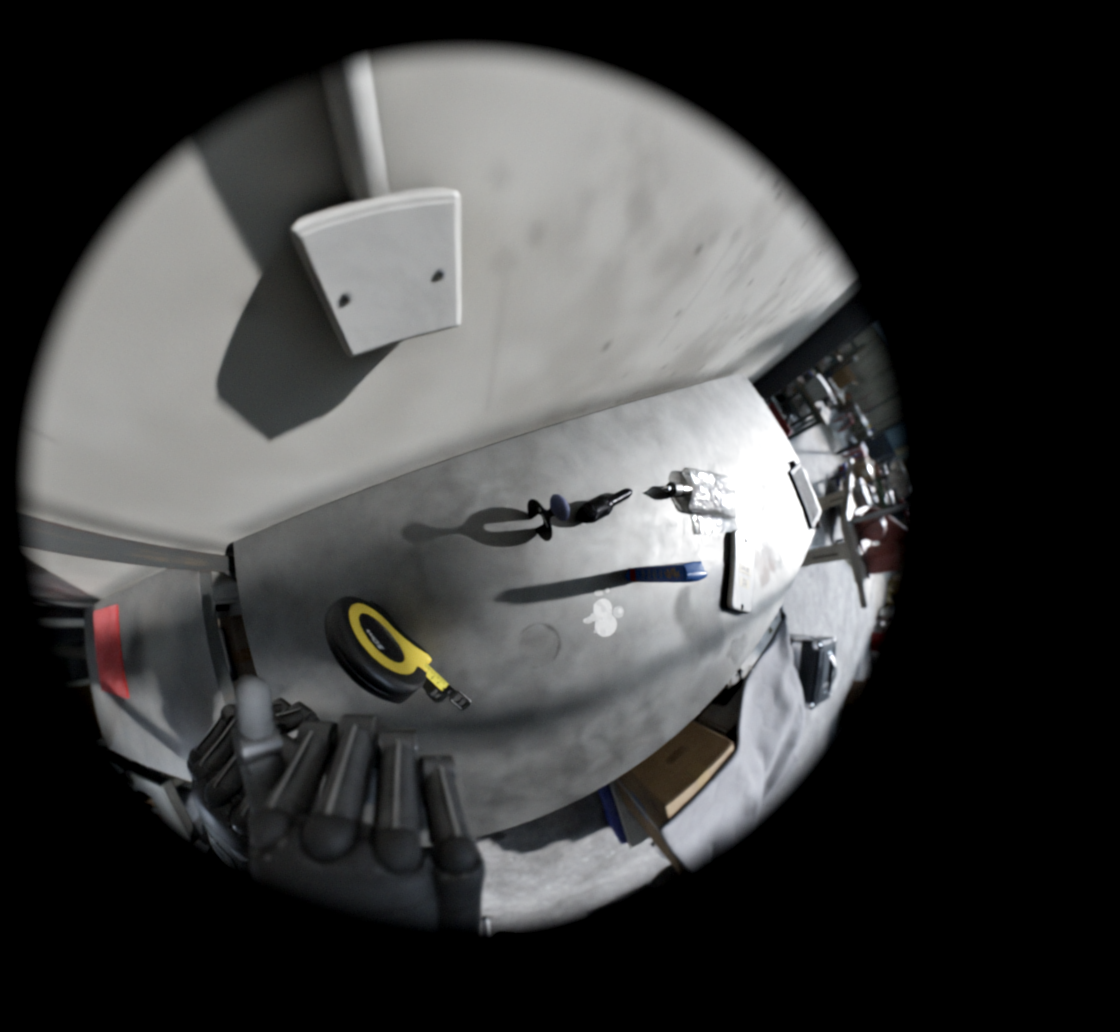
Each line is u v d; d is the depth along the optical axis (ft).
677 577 0.629
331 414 0.665
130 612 0.676
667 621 0.847
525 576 0.952
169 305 0.183
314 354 0.461
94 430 0.201
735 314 0.719
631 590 0.913
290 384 0.499
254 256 0.217
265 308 0.309
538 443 1.171
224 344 0.316
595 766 0.609
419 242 0.251
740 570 0.855
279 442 0.656
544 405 1.122
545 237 0.363
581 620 0.879
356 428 0.777
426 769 0.224
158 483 0.469
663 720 0.659
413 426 0.904
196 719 0.532
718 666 0.720
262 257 0.226
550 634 0.863
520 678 0.800
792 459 1.209
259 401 0.489
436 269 0.303
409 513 1.045
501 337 0.637
